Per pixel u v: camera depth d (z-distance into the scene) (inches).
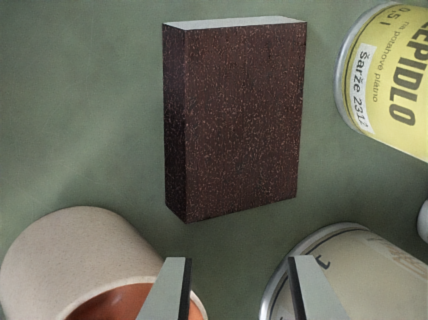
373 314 12.09
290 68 11.52
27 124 10.30
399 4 13.32
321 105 13.59
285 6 12.22
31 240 10.13
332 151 14.25
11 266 10.06
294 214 14.29
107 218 10.70
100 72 10.68
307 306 5.42
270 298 14.45
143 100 11.30
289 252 14.62
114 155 11.37
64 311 8.27
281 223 14.17
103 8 10.31
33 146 10.48
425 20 11.93
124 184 11.68
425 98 11.11
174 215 12.53
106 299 12.32
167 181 11.96
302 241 14.68
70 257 9.27
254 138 11.64
